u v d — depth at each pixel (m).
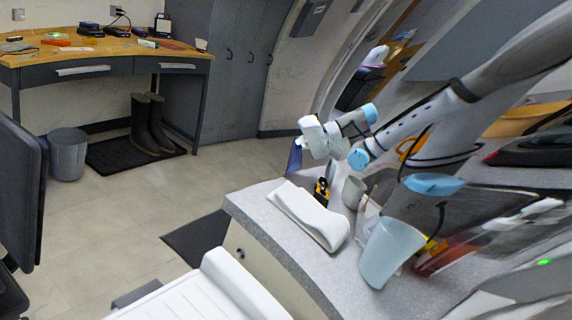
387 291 0.749
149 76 2.590
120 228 2.180
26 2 1.708
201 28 1.920
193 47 2.053
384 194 1.261
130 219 2.226
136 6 1.984
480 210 1.080
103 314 1.843
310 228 0.853
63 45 1.719
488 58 1.554
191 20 1.940
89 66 1.736
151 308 0.683
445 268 0.808
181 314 0.676
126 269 2.003
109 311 1.853
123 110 2.761
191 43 2.101
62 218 2.226
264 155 2.819
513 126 1.293
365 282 0.763
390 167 1.197
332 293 0.736
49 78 1.708
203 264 0.728
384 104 1.831
